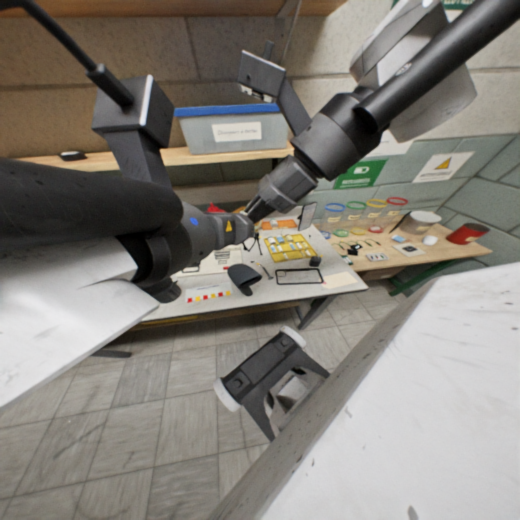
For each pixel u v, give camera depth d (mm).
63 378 1080
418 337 50
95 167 439
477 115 642
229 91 490
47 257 65
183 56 424
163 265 116
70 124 498
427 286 74
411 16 130
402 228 1014
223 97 498
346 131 178
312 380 389
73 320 59
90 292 67
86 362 1145
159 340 1238
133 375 1079
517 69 546
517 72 551
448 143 719
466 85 156
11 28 360
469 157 789
